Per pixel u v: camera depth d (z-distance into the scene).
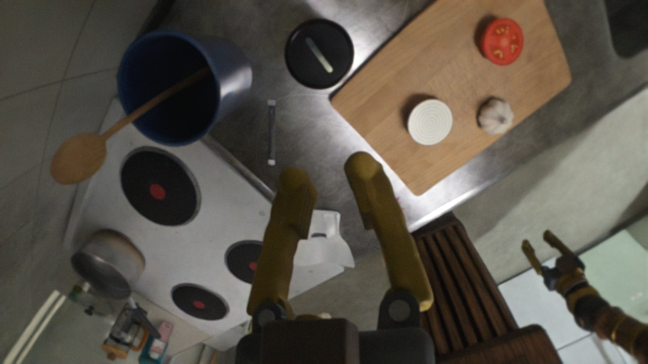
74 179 0.222
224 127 0.396
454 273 0.667
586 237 1.550
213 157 0.432
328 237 0.519
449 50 0.280
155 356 0.761
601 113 0.302
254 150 0.423
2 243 0.283
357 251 0.569
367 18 0.279
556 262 0.405
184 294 0.706
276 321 0.086
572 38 0.240
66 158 0.213
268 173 0.452
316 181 0.459
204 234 0.556
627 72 0.243
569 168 1.206
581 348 1.195
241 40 0.305
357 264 1.866
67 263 0.667
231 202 0.496
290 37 0.207
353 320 2.379
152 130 0.265
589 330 0.322
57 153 0.203
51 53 0.162
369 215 0.133
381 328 0.103
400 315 0.102
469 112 0.335
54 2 0.122
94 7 0.164
